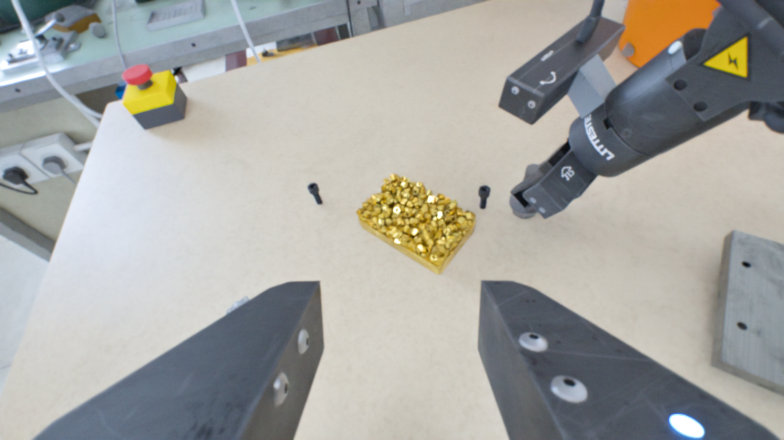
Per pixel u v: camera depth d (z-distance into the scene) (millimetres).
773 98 172
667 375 71
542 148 457
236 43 785
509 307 97
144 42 747
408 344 330
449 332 332
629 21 515
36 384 353
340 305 362
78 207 501
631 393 66
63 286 421
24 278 1383
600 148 260
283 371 79
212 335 86
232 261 412
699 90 192
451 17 696
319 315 114
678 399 65
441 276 368
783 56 151
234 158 523
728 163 407
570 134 282
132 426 60
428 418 293
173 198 488
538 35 618
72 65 722
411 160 474
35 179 881
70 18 809
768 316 277
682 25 447
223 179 498
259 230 435
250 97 615
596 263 355
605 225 379
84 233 469
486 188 390
